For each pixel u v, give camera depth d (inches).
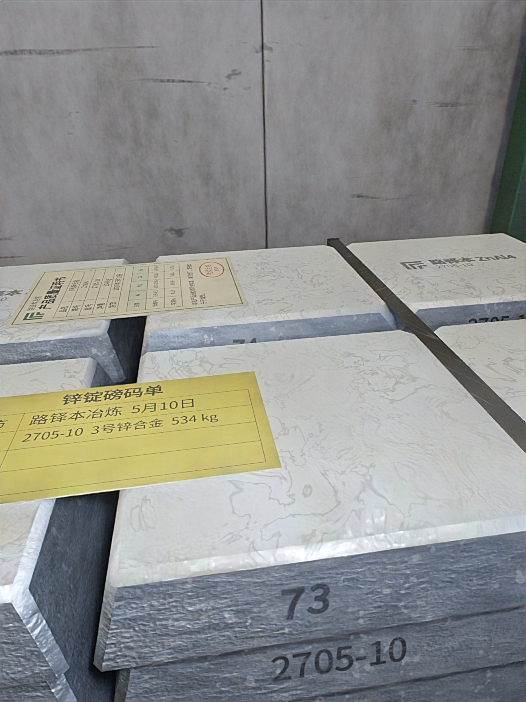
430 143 29.97
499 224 30.87
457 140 30.11
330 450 10.54
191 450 10.61
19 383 13.28
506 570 8.88
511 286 18.50
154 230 30.16
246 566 8.21
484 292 18.05
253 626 8.46
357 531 8.62
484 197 32.11
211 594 8.21
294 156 29.23
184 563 8.16
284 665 9.27
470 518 8.81
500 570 8.87
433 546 8.56
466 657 9.82
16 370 13.91
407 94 28.46
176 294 18.59
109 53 25.51
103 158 27.84
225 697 9.29
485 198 32.15
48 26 24.62
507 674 10.72
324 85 27.63
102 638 8.23
